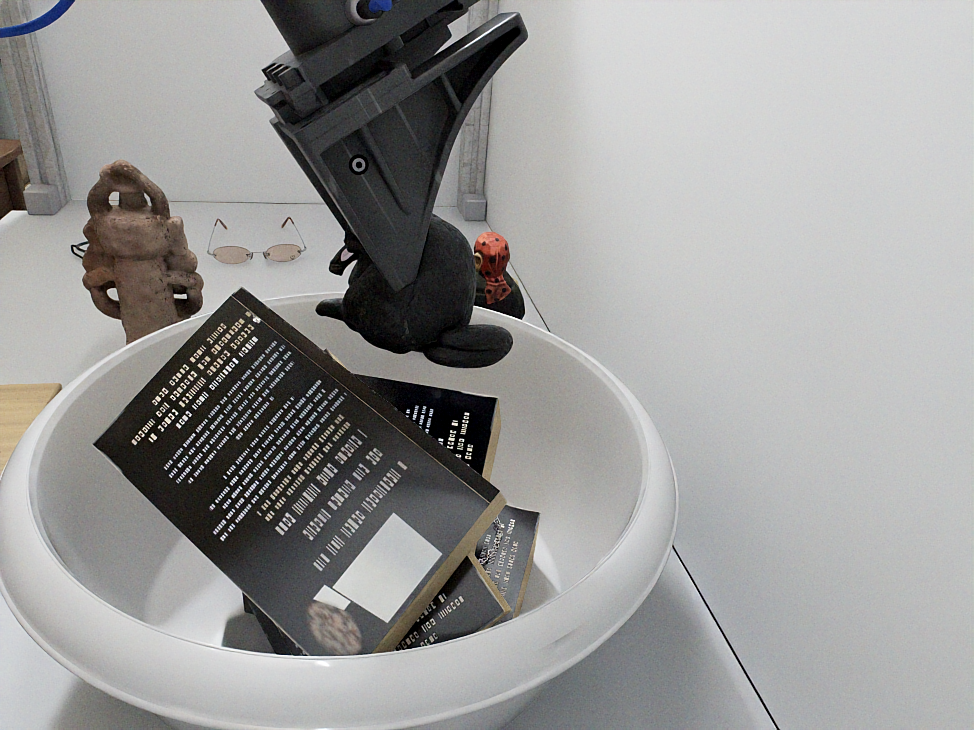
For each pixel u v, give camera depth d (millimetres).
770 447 418
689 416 515
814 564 382
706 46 478
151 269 668
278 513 322
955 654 295
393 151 291
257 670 265
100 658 273
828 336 366
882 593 334
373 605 304
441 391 443
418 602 318
